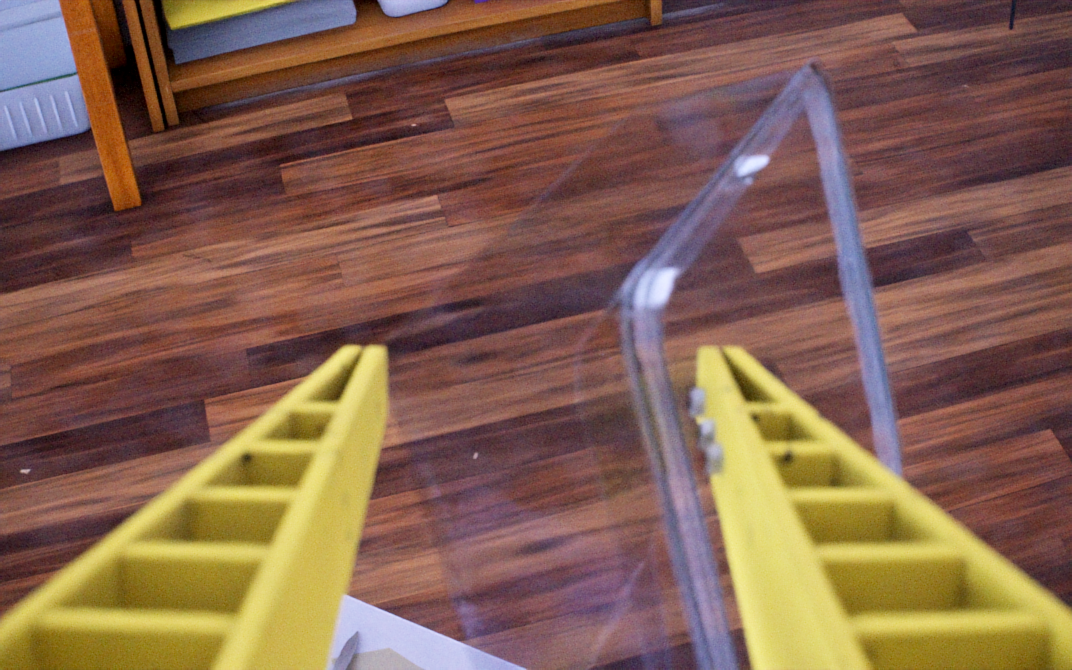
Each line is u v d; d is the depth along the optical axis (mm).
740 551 125
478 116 2421
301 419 136
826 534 113
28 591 1793
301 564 102
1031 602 91
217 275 2188
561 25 2571
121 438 1968
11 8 2557
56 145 2449
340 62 2508
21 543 1848
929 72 2443
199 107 2490
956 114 2359
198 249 2232
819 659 88
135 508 1881
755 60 2490
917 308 2053
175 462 1933
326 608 114
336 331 2089
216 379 2037
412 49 2528
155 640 88
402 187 2304
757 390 146
